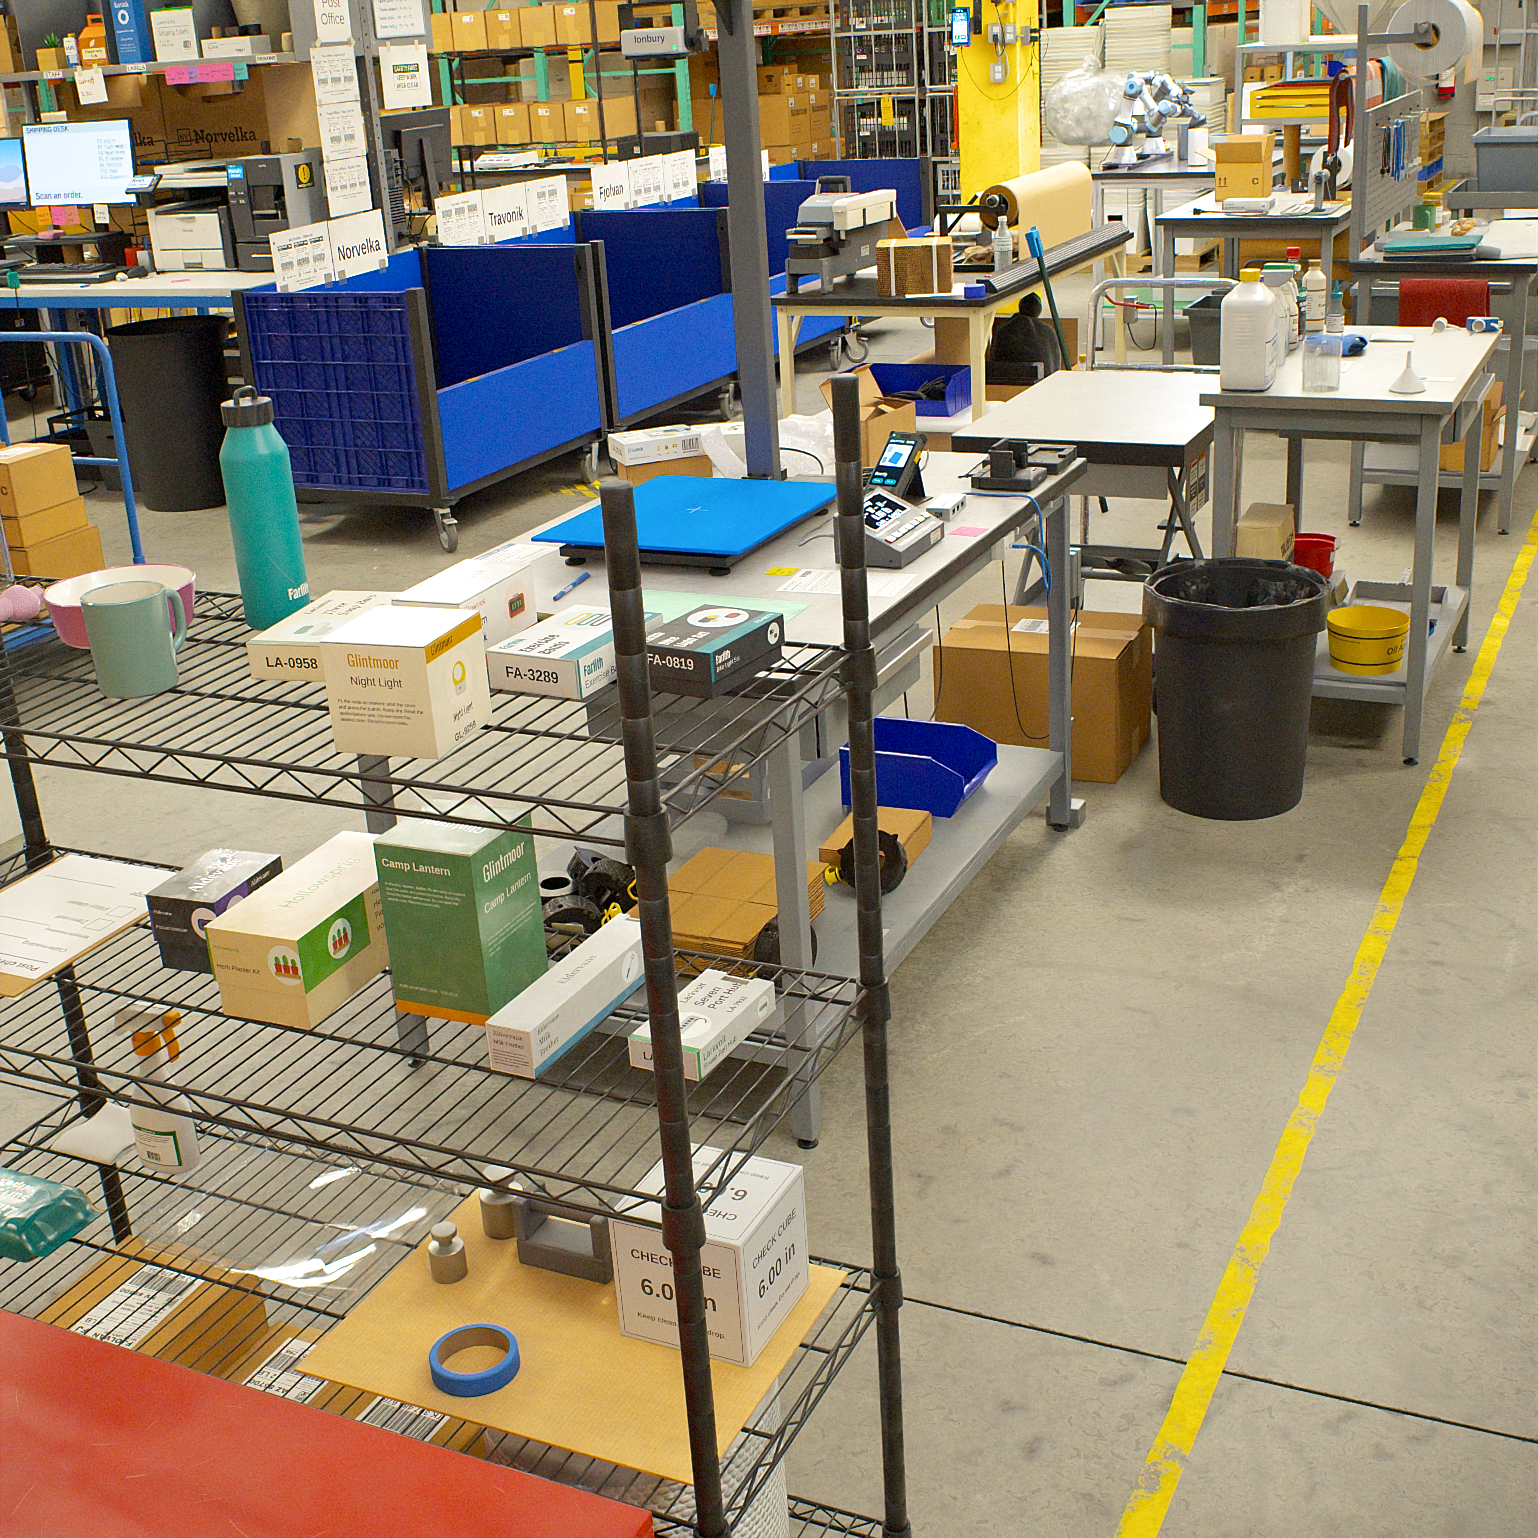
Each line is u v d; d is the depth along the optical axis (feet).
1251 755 14.547
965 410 22.694
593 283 25.850
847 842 12.449
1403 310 20.888
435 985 6.483
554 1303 6.951
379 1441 5.762
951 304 21.364
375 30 25.894
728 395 29.902
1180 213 26.711
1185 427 16.288
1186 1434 8.584
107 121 26.415
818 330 32.393
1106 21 42.465
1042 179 23.902
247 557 6.609
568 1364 6.630
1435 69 20.450
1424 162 53.420
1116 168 33.305
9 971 7.027
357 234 25.458
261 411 6.474
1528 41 39.027
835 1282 6.968
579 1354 6.676
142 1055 7.746
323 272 24.929
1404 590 17.419
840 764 13.725
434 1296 7.030
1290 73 32.502
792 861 10.255
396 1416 7.387
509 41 35.784
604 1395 6.469
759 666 5.965
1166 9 42.842
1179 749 14.801
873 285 22.725
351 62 25.534
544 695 5.905
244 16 25.176
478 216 27.863
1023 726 15.726
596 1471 6.407
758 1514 6.660
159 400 25.990
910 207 36.486
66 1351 6.242
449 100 56.550
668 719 10.815
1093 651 15.400
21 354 27.306
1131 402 17.374
